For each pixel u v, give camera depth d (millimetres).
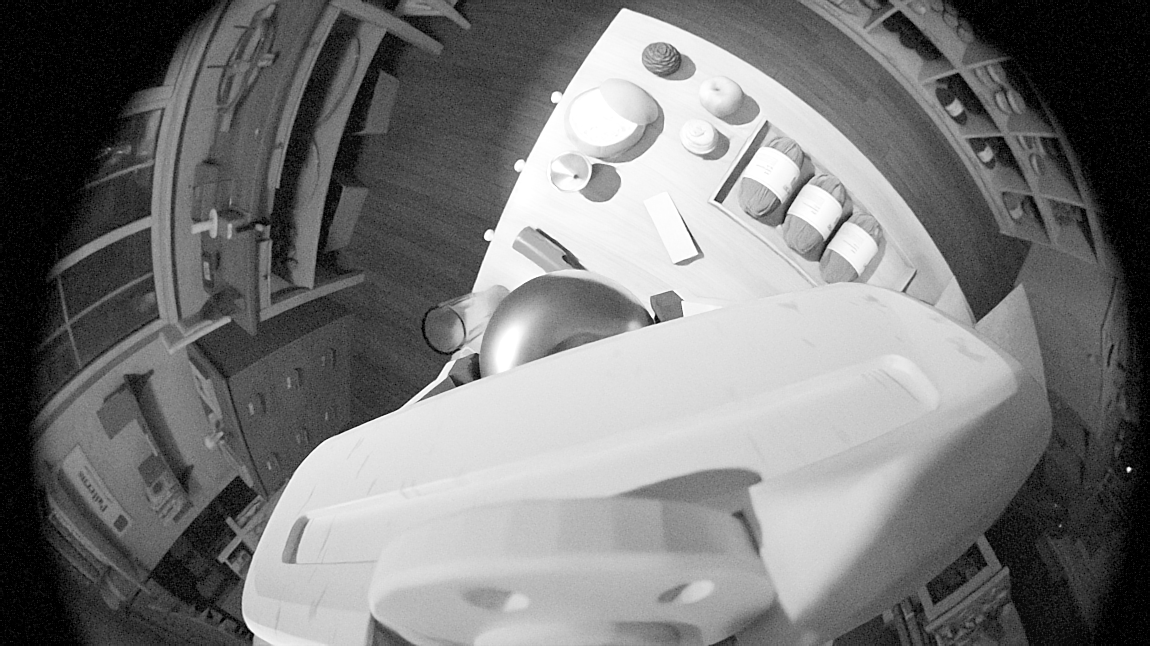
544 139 420
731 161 387
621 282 543
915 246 351
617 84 312
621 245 506
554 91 847
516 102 887
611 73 333
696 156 396
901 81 379
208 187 431
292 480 77
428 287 1414
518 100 881
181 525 919
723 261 485
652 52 268
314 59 329
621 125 356
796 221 369
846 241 356
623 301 109
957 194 568
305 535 58
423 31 639
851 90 541
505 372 81
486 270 572
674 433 50
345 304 1544
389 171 1093
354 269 1411
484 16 613
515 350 104
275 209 879
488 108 908
